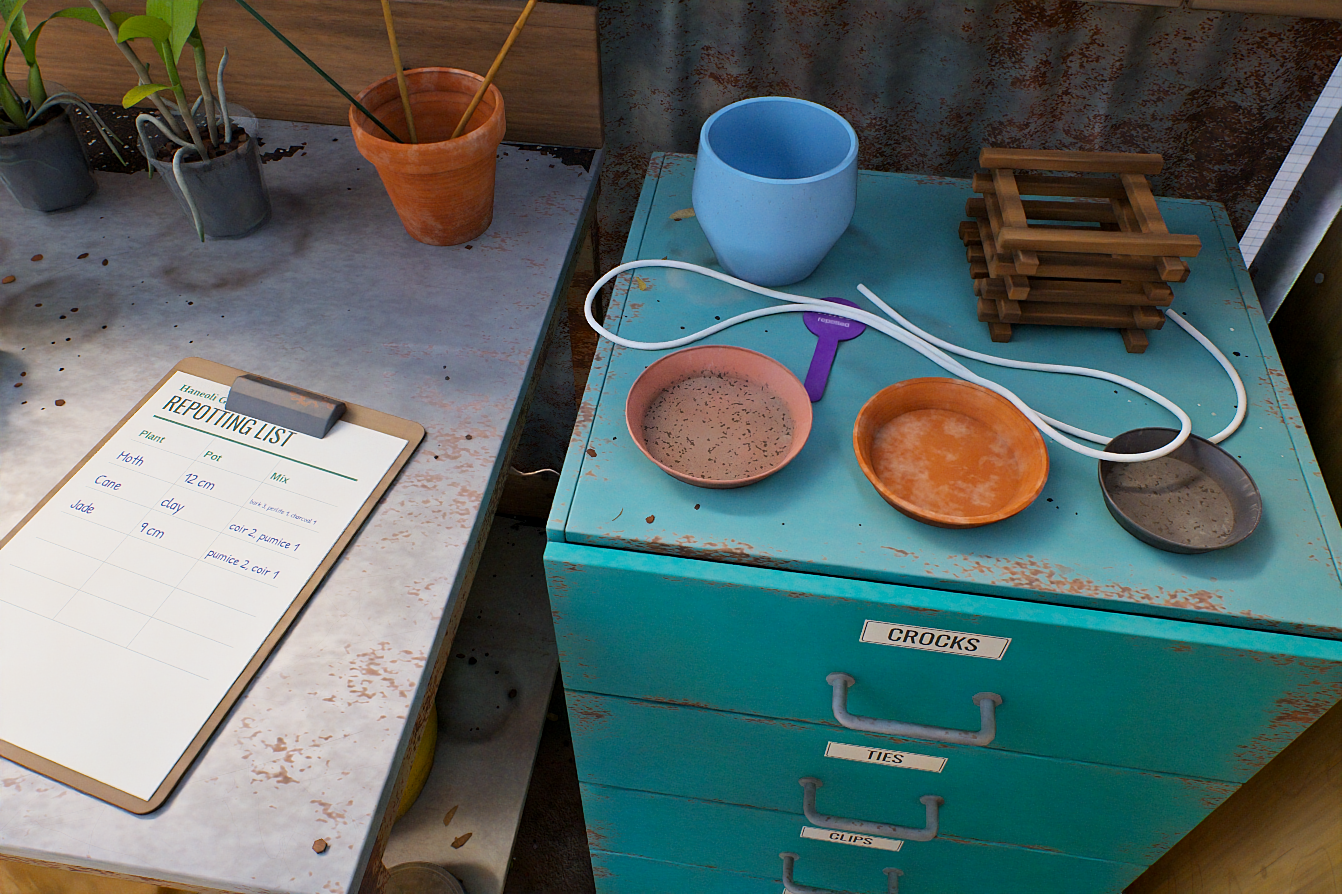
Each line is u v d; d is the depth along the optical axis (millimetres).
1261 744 738
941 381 760
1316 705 687
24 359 804
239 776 580
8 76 1044
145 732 591
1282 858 926
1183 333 834
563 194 956
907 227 926
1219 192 1080
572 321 1154
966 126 1077
